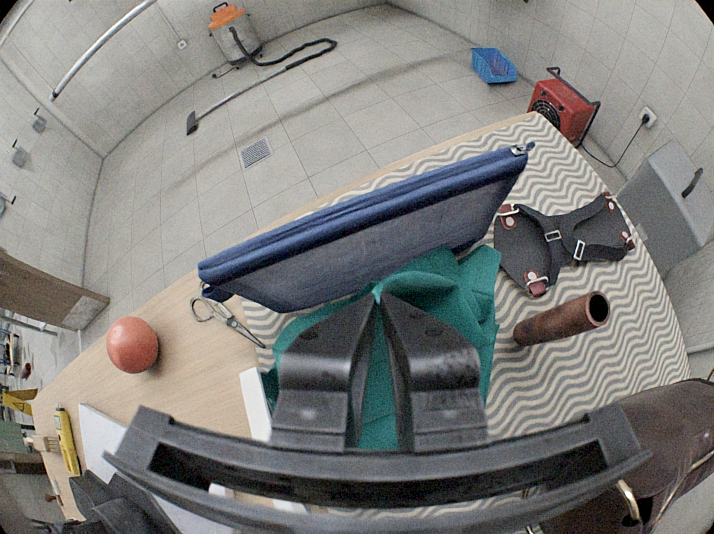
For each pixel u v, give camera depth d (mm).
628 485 59
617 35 498
